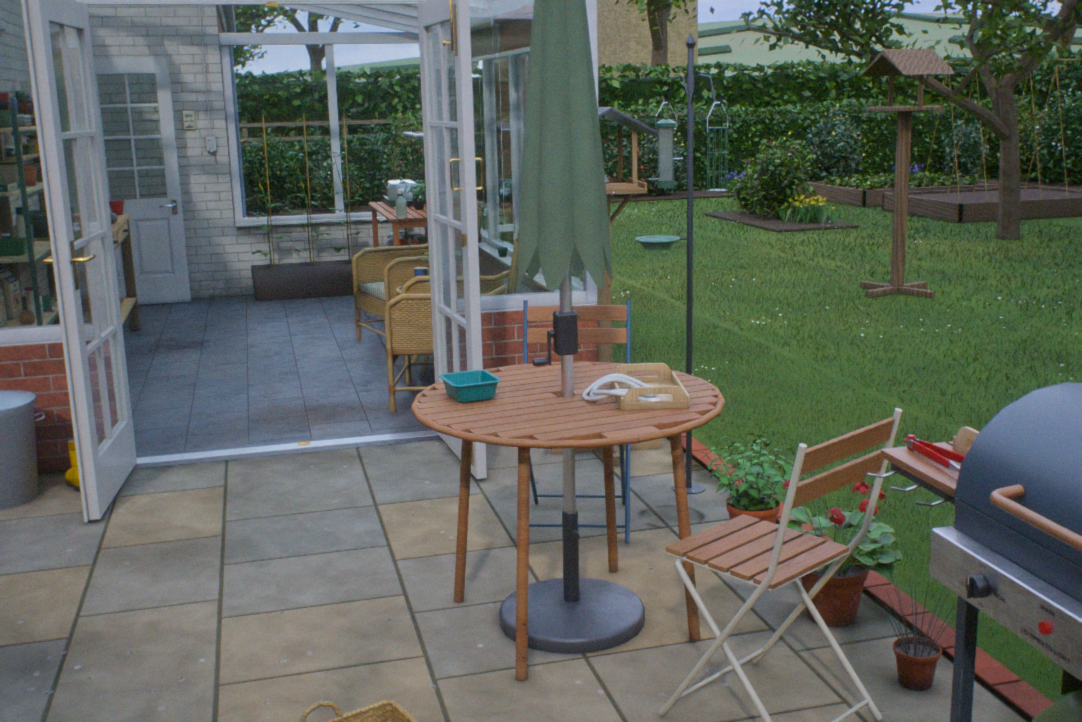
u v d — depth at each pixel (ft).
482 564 13.234
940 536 6.892
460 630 11.598
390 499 15.472
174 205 30.610
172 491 16.029
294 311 29.700
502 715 9.979
